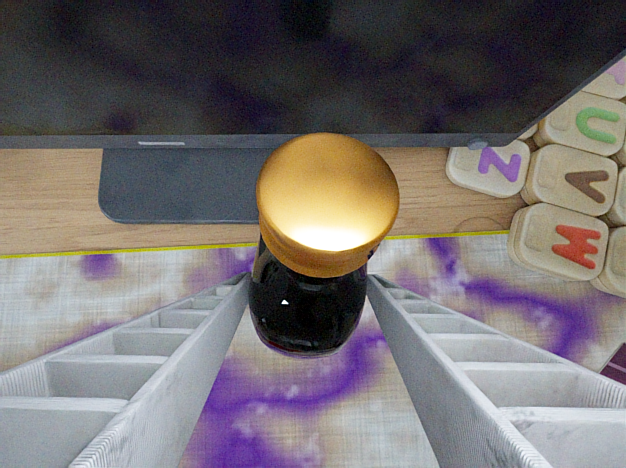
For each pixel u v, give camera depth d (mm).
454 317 69
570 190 289
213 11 117
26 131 207
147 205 304
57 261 310
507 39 129
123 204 305
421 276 300
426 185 315
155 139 218
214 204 303
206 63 144
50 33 128
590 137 299
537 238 284
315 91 164
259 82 157
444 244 304
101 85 160
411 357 63
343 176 62
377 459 276
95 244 313
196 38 130
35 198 322
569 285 295
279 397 286
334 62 143
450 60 141
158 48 135
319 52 137
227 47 135
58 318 301
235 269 305
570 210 286
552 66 145
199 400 57
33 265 310
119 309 301
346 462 276
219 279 304
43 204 321
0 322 302
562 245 283
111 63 145
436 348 53
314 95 167
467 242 304
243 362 291
